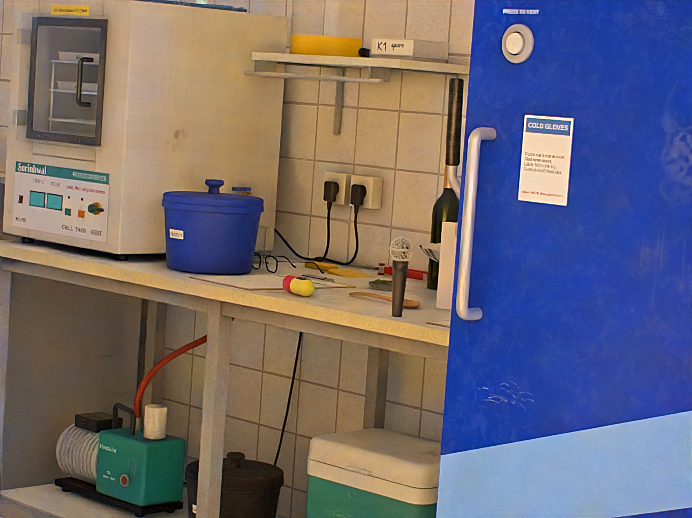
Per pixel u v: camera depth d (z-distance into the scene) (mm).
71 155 4442
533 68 3037
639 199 2888
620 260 2917
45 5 4507
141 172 4337
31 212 4565
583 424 2978
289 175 4810
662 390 2864
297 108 4783
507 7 3075
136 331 5145
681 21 2823
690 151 2817
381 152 4564
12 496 4701
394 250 3617
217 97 4483
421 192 4469
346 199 4615
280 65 4624
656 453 2874
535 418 3051
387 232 4555
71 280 4412
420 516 3843
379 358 4409
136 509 4560
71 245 4453
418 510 3841
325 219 4716
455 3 4375
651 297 2875
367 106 4596
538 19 3027
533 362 3051
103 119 4347
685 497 2837
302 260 4781
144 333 5269
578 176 2974
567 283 2996
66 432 4790
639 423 2897
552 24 3006
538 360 3043
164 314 5043
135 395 5171
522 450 3072
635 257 2896
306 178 4764
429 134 4445
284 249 4831
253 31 4543
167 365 5196
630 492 2912
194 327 5108
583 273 2971
